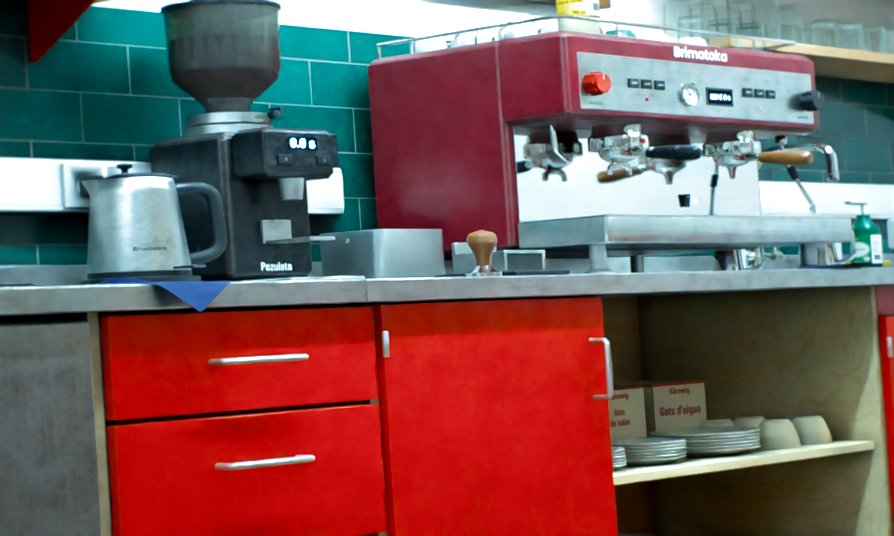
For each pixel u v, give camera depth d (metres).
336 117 3.769
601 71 3.517
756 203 4.061
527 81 3.510
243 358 2.748
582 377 3.296
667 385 4.046
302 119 3.708
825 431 3.944
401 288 2.988
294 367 2.859
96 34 3.392
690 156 3.527
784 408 4.092
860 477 3.981
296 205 3.339
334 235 3.489
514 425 3.173
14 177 3.202
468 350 3.110
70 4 3.223
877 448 3.955
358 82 3.815
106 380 2.642
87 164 3.295
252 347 2.807
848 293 3.990
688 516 4.253
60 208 3.261
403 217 3.709
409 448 3.007
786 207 4.700
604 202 3.723
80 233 3.342
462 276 3.313
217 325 2.765
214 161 3.247
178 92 3.507
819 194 4.800
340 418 2.915
